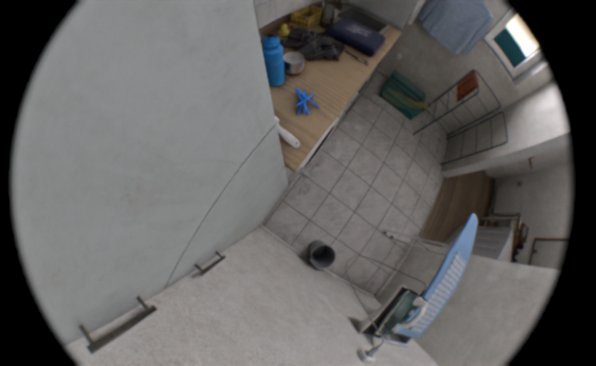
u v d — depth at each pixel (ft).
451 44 1.907
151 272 0.510
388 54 4.306
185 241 0.721
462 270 1.602
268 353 0.773
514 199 2.691
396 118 5.099
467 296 1.427
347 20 2.029
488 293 0.952
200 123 0.383
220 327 0.802
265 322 1.144
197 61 0.238
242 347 0.722
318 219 4.667
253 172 1.072
